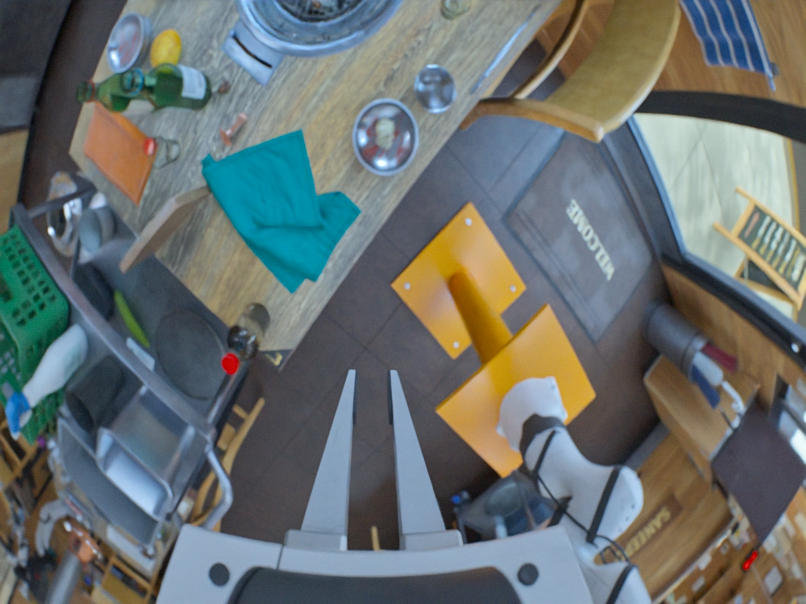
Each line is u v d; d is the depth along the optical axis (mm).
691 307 1316
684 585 1669
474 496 1928
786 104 226
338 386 1562
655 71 377
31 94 737
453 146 1216
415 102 515
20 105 687
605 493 422
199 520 1138
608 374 1662
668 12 343
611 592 303
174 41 414
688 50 454
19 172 899
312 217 557
